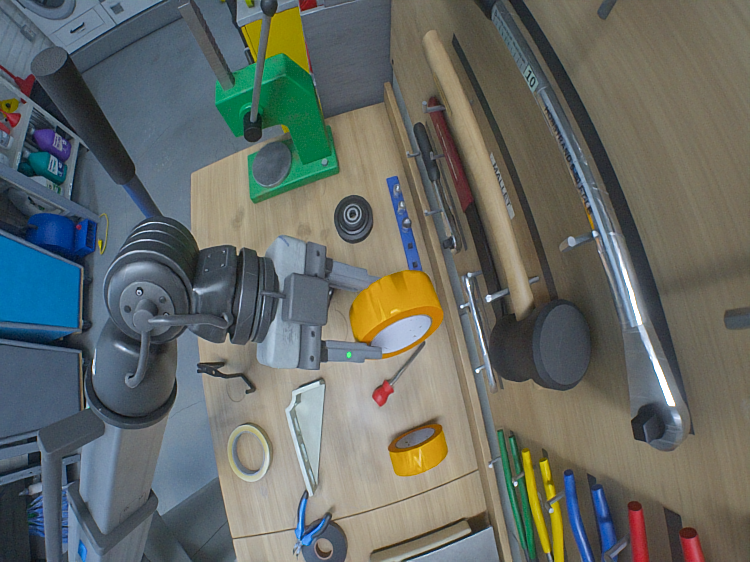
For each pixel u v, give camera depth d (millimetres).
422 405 544
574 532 194
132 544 244
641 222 120
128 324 149
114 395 161
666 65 87
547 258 217
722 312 83
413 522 490
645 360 111
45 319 1099
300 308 211
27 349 968
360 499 502
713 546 86
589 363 181
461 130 245
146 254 148
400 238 619
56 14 1509
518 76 195
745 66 59
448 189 429
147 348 155
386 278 294
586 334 168
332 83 611
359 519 492
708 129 77
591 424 184
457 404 544
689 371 101
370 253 612
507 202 265
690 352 100
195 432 1327
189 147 1728
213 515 724
